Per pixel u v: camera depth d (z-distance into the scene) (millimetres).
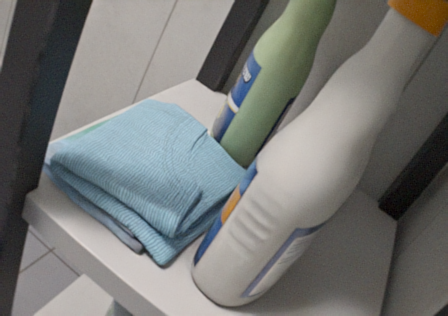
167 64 599
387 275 391
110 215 289
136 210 284
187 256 306
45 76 225
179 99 479
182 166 350
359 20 473
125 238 285
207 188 354
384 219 473
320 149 227
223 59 511
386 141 505
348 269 373
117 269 270
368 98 224
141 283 270
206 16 551
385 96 225
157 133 369
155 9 579
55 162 292
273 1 508
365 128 227
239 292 270
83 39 648
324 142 226
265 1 479
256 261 253
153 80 617
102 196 288
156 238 285
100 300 614
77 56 664
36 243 700
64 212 286
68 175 293
